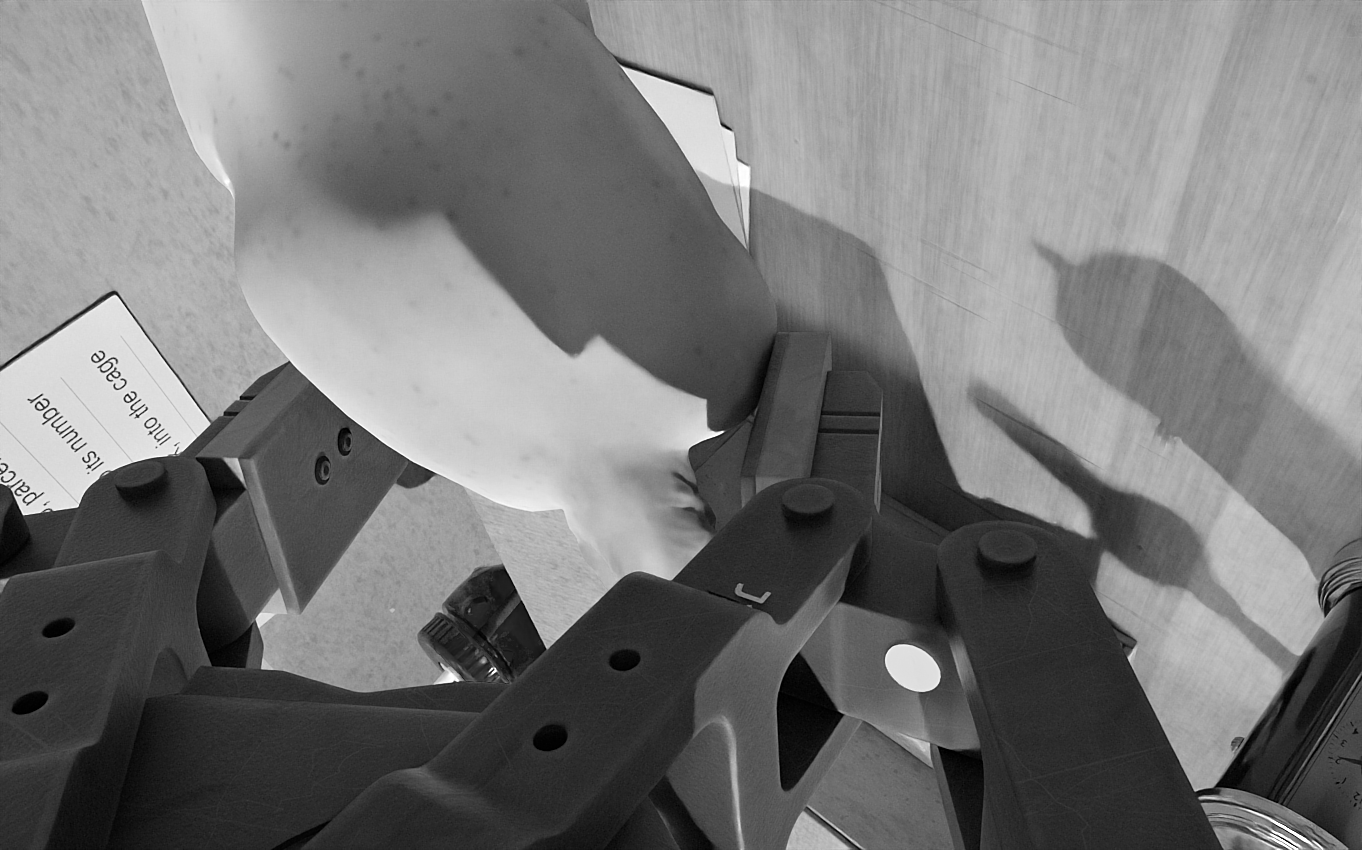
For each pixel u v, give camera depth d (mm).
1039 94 317
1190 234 314
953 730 110
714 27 391
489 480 136
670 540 136
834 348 471
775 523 111
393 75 118
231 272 620
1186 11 273
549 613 655
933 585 110
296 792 88
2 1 476
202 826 85
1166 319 340
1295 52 262
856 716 115
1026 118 326
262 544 135
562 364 125
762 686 97
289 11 121
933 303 408
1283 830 288
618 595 95
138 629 97
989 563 103
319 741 92
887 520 513
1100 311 356
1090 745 85
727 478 539
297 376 146
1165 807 80
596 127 121
